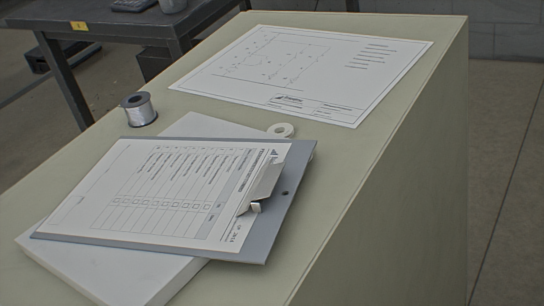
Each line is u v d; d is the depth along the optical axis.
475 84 2.524
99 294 0.599
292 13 1.248
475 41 2.665
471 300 1.575
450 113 1.046
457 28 1.018
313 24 1.168
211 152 0.783
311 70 0.990
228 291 0.598
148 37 1.565
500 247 1.713
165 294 0.595
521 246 1.700
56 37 1.902
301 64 1.018
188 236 0.644
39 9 1.878
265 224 0.635
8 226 0.778
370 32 1.078
